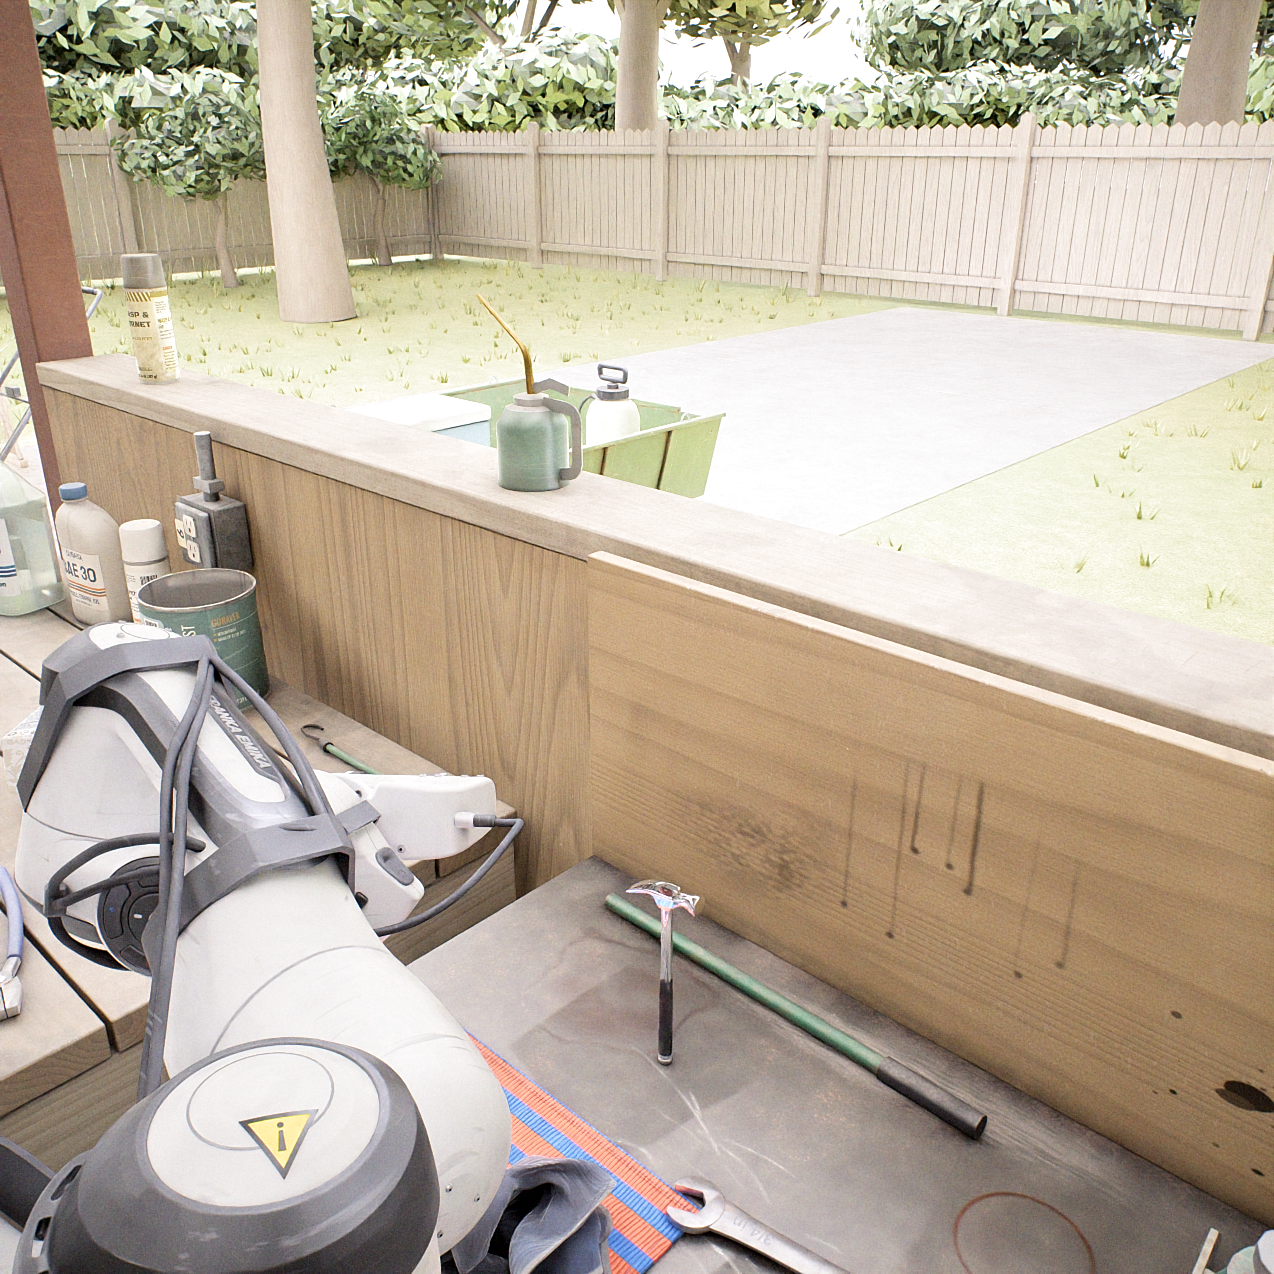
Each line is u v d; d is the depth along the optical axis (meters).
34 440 6.661
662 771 1.132
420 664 1.462
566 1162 0.783
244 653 1.548
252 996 0.489
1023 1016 0.916
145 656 0.645
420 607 1.424
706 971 1.076
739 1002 1.037
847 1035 0.976
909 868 0.952
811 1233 0.816
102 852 0.565
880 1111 0.920
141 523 1.700
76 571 1.811
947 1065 0.966
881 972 1.008
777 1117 0.914
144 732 0.600
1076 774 0.822
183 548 1.697
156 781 0.585
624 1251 0.798
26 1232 0.340
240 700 1.559
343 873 0.592
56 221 2.011
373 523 1.442
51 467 2.161
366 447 1.474
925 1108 0.917
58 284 2.041
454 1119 0.447
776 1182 0.857
